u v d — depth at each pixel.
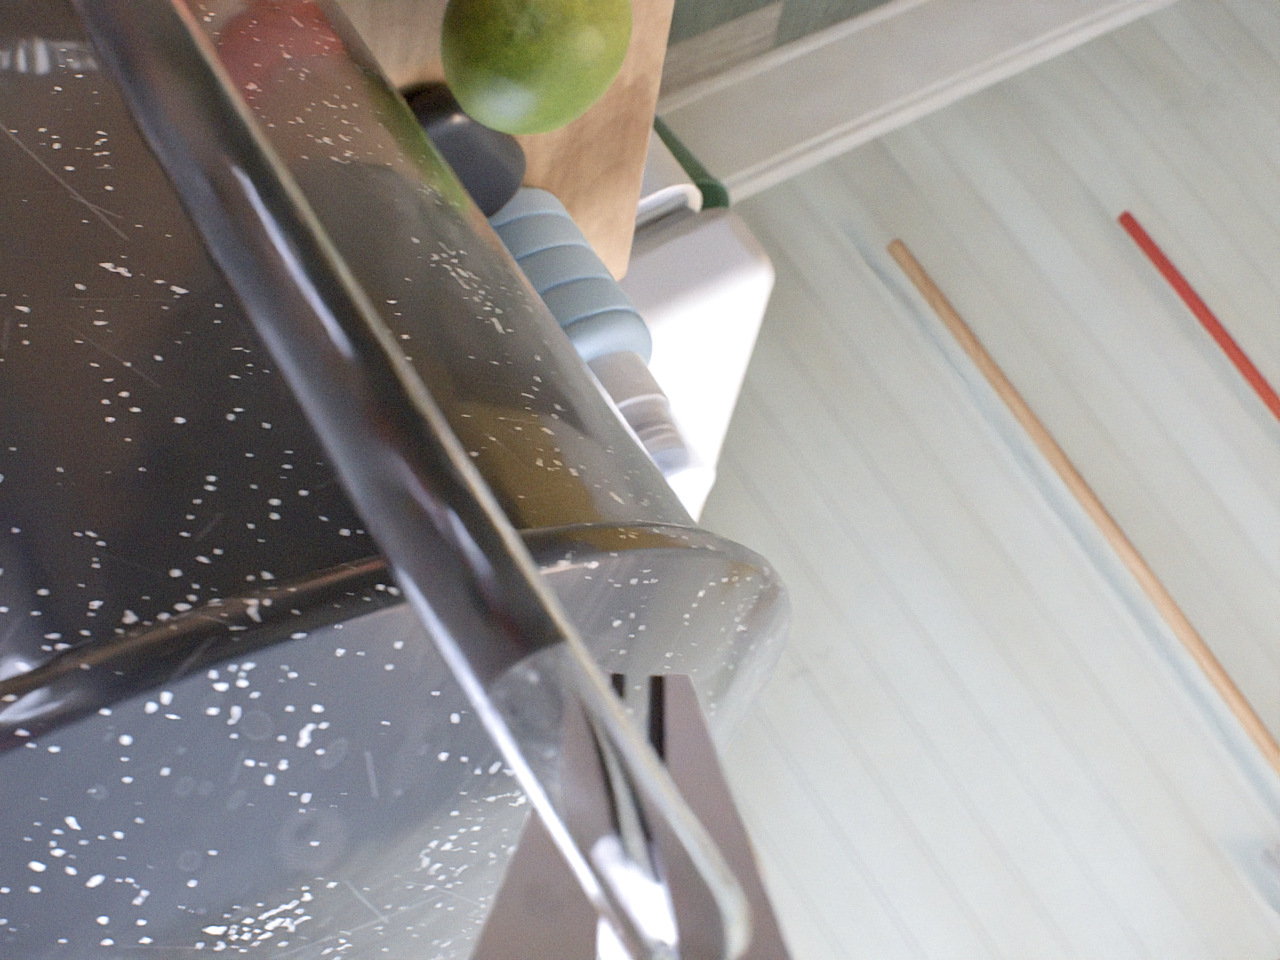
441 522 0.144
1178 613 2.104
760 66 2.494
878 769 2.050
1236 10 2.692
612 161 0.661
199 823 0.214
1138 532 2.232
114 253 0.246
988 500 2.231
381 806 0.238
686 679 0.218
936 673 2.114
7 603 0.206
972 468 2.250
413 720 0.234
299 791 0.224
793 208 2.411
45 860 0.200
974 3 2.605
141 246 0.249
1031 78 2.570
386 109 0.339
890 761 2.056
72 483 0.219
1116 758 2.085
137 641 0.203
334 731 0.223
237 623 0.210
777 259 2.368
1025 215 2.449
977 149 2.495
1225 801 2.072
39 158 0.250
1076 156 2.510
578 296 0.608
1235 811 2.067
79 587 0.211
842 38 2.542
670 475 0.593
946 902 1.982
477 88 0.495
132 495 0.222
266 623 0.210
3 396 0.223
